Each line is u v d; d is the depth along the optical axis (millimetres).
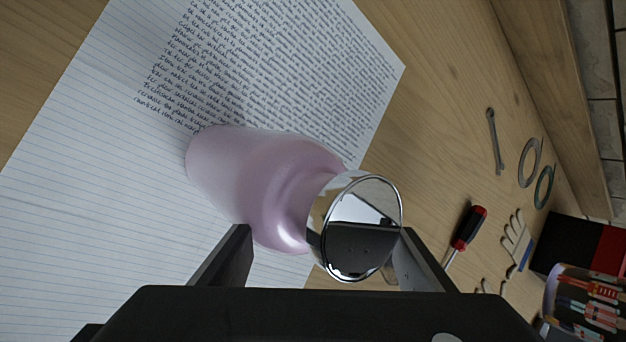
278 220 130
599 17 451
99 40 201
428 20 403
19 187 191
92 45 200
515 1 466
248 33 261
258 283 313
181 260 261
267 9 267
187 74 237
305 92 306
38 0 181
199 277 91
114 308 236
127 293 239
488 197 619
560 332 3852
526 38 521
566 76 560
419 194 464
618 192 923
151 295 68
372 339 57
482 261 659
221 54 250
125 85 214
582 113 634
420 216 477
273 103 287
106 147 214
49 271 207
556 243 848
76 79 198
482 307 64
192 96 242
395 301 66
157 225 244
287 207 129
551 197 883
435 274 93
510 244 727
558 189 912
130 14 209
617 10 431
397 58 379
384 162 401
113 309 235
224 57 252
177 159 244
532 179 752
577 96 595
